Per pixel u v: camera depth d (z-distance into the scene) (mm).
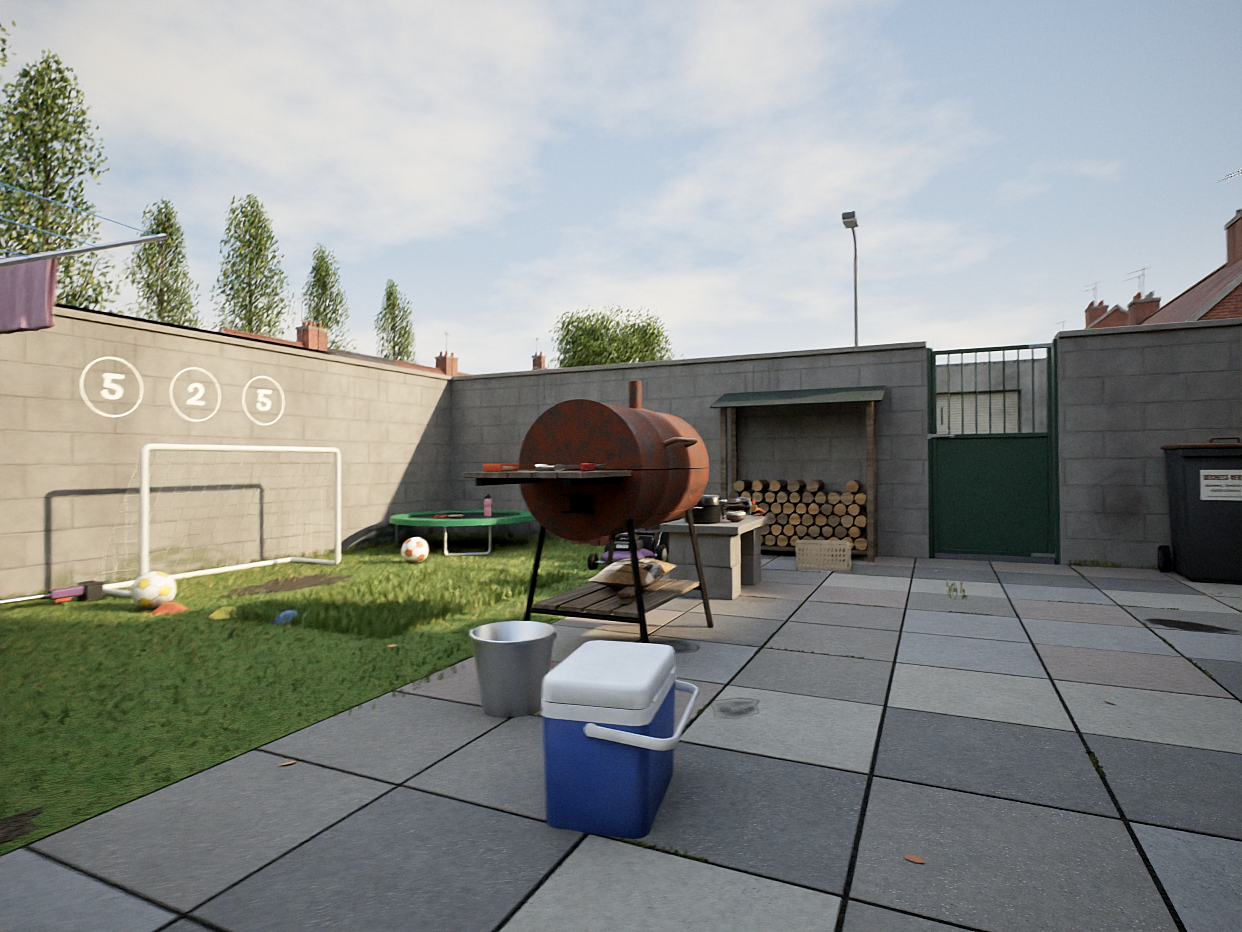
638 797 1489
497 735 2060
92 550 4527
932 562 5521
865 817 1576
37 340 4260
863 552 5623
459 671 2700
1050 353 5434
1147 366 5136
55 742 2031
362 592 4279
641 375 6885
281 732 2096
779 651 2958
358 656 2921
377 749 1968
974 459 5672
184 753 1947
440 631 3348
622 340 32608
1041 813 1588
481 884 1331
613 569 3183
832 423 6099
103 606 3895
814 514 5948
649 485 2753
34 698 2417
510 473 2405
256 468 5624
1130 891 1299
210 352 5276
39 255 2442
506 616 3668
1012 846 1453
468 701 2358
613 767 1499
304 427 6055
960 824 1542
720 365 6538
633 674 1572
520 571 4856
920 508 5791
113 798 1677
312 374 6139
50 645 3133
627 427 2687
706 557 4118
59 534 4357
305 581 4807
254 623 3460
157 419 4913
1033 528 5491
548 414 2839
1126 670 2656
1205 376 4990
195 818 1590
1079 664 2738
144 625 3514
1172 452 4767
